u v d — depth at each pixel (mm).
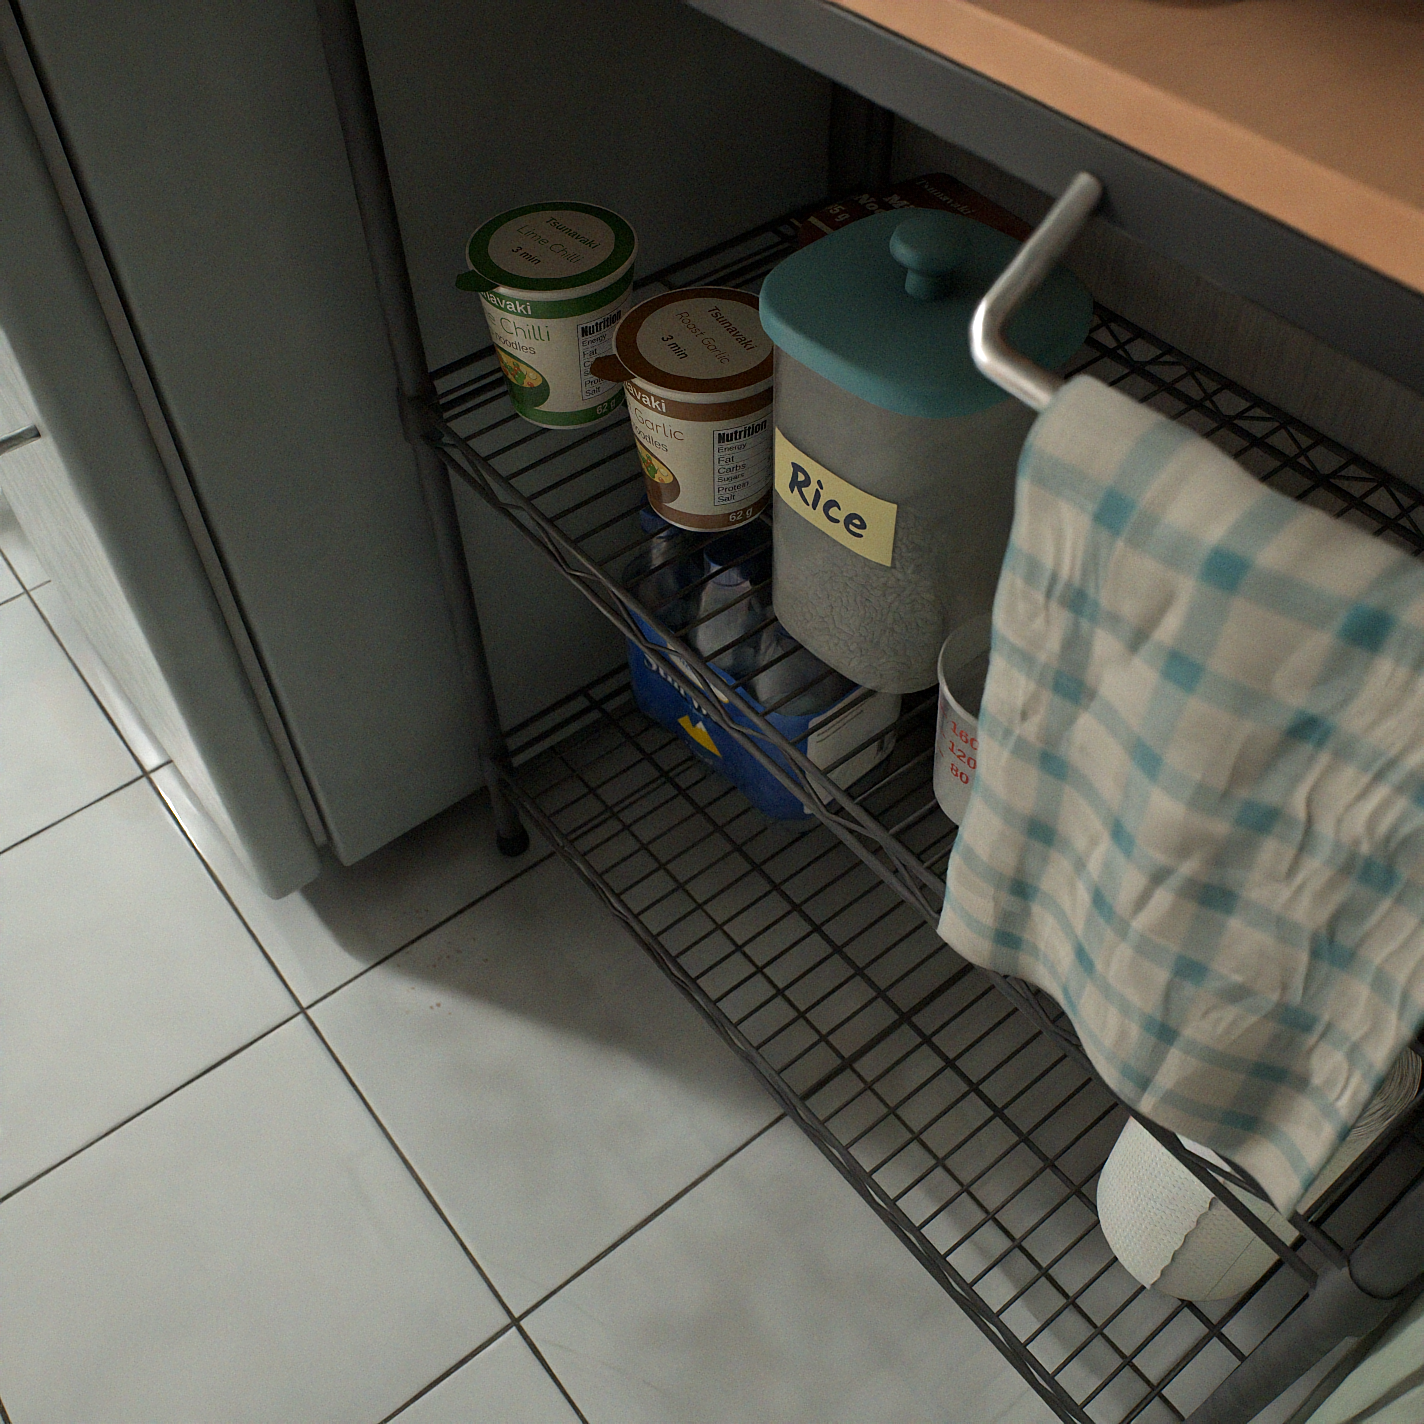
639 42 818
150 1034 1063
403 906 1136
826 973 1092
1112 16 337
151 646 864
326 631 946
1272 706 310
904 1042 1053
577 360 747
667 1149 1000
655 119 860
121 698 1287
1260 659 305
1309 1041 367
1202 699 322
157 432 784
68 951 1111
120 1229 964
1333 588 283
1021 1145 998
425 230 803
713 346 672
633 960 1102
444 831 1185
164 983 1091
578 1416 883
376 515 912
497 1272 944
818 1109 1019
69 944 1115
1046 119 341
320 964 1102
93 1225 966
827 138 966
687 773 1223
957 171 938
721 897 1139
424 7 719
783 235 928
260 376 792
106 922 1129
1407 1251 445
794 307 548
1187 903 362
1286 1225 709
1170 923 371
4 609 1366
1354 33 331
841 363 527
